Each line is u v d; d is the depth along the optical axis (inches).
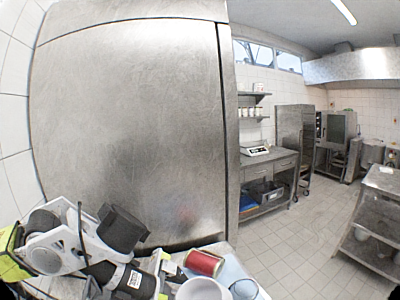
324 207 66.14
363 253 20.11
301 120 71.41
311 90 104.67
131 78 16.11
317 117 102.27
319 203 71.63
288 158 66.85
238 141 21.60
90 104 14.95
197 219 21.37
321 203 70.81
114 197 17.27
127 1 13.64
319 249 39.90
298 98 99.95
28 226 2.33
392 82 38.96
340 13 37.94
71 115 14.24
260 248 51.62
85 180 15.77
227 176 22.15
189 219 20.97
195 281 7.63
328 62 73.33
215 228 22.67
